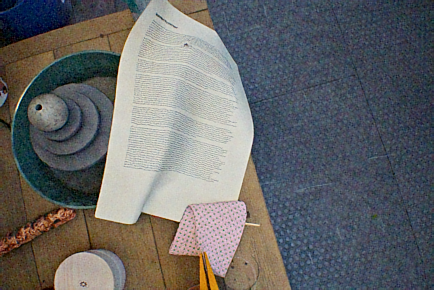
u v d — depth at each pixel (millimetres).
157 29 702
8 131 760
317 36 1736
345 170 1608
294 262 1536
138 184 635
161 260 704
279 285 691
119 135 634
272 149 1633
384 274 1518
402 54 1711
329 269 1528
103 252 673
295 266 1533
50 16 873
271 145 1636
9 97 776
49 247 712
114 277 628
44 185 669
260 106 1673
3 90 743
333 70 1701
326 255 1539
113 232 716
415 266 1521
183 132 703
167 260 704
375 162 1613
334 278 1520
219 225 671
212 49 765
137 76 672
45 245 713
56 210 700
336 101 1671
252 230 712
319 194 1590
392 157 1616
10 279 700
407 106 1660
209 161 739
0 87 729
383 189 1589
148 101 663
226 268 661
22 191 735
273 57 1719
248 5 1774
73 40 799
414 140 1629
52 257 708
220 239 666
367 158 1617
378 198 1582
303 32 1741
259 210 719
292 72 1703
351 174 1604
